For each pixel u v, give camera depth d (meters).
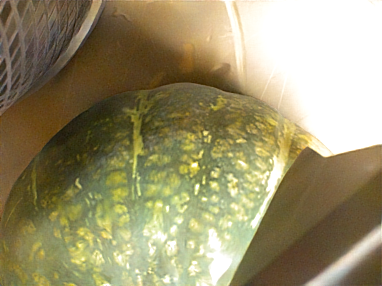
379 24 0.160
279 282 0.059
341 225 0.057
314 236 0.059
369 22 0.160
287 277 0.058
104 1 0.157
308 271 0.056
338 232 0.057
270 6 0.160
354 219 0.056
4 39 0.093
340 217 0.058
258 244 0.077
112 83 0.168
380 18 0.160
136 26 0.164
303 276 0.057
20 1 0.161
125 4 0.162
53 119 0.171
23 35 0.102
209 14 0.162
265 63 0.164
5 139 0.174
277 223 0.079
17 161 0.175
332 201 0.063
